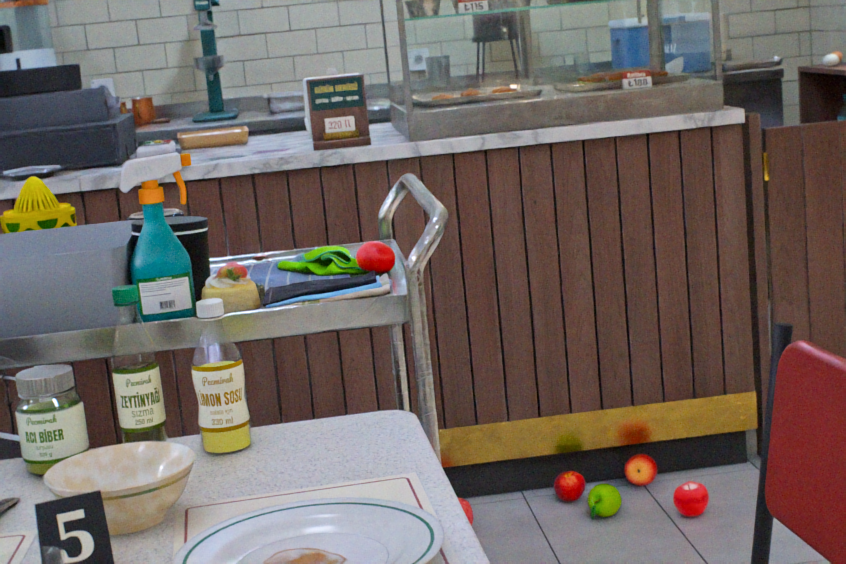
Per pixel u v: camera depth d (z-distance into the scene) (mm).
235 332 1833
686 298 3450
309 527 1293
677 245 3422
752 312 3542
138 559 1283
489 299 3395
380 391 3408
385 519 1275
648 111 3364
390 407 3418
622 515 3303
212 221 3285
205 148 3676
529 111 3332
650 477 3445
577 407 3471
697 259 3434
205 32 5328
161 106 5498
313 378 3383
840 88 5129
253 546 1265
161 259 1848
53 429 1540
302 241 3318
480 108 3318
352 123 3324
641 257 3418
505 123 3331
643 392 3483
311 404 3396
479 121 3323
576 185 3366
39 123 3473
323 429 1639
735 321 3475
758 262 3476
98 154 3405
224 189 3274
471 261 3372
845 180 3482
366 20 5550
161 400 1585
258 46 5522
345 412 3411
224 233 3295
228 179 3271
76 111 3478
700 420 3512
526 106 3329
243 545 1262
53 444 1543
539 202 3364
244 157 3308
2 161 3383
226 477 1495
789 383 1520
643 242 3411
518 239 3375
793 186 3470
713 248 3434
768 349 3522
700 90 3369
